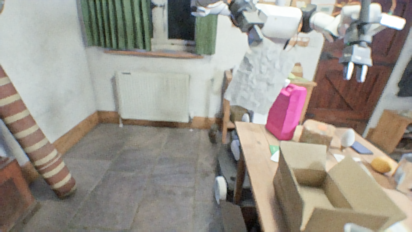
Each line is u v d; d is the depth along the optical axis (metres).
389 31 2.137
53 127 1.831
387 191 0.707
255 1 1.983
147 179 1.728
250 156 0.855
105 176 1.724
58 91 1.865
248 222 1.293
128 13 2.000
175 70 2.323
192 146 2.249
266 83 0.816
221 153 1.867
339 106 2.543
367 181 0.535
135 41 2.145
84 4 1.971
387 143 2.400
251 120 1.409
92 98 2.453
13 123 1.177
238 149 1.648
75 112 2.139
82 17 2.084
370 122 2.600
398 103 2.454
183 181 1.735
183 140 2.355
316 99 2.483
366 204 0.506
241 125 1.125
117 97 2.484
